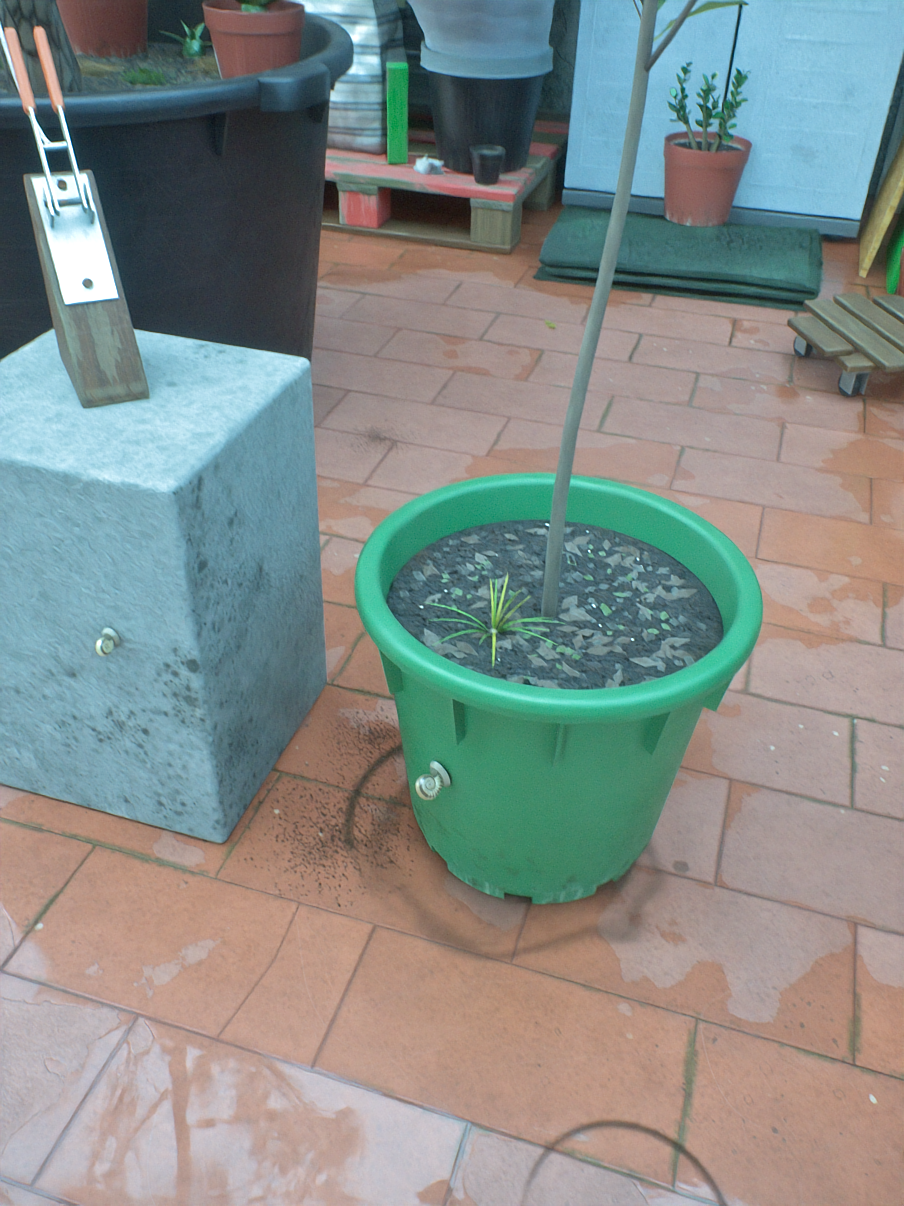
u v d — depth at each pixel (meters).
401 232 2.496
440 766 0.896
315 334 2.051
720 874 1.030
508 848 0.929
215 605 0.909
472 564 0.978
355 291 2.237
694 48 2.403
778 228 2.459
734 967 0.948
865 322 1.950
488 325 2.112
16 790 1.093
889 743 1.183
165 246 1.371
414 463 1.659
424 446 1.707
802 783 1.130
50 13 1.452
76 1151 0.806
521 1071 0.865
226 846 1.042
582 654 0.876
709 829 1.075
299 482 1.030
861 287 2.331
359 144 2.570
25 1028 0.884
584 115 2.549
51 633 0.936
